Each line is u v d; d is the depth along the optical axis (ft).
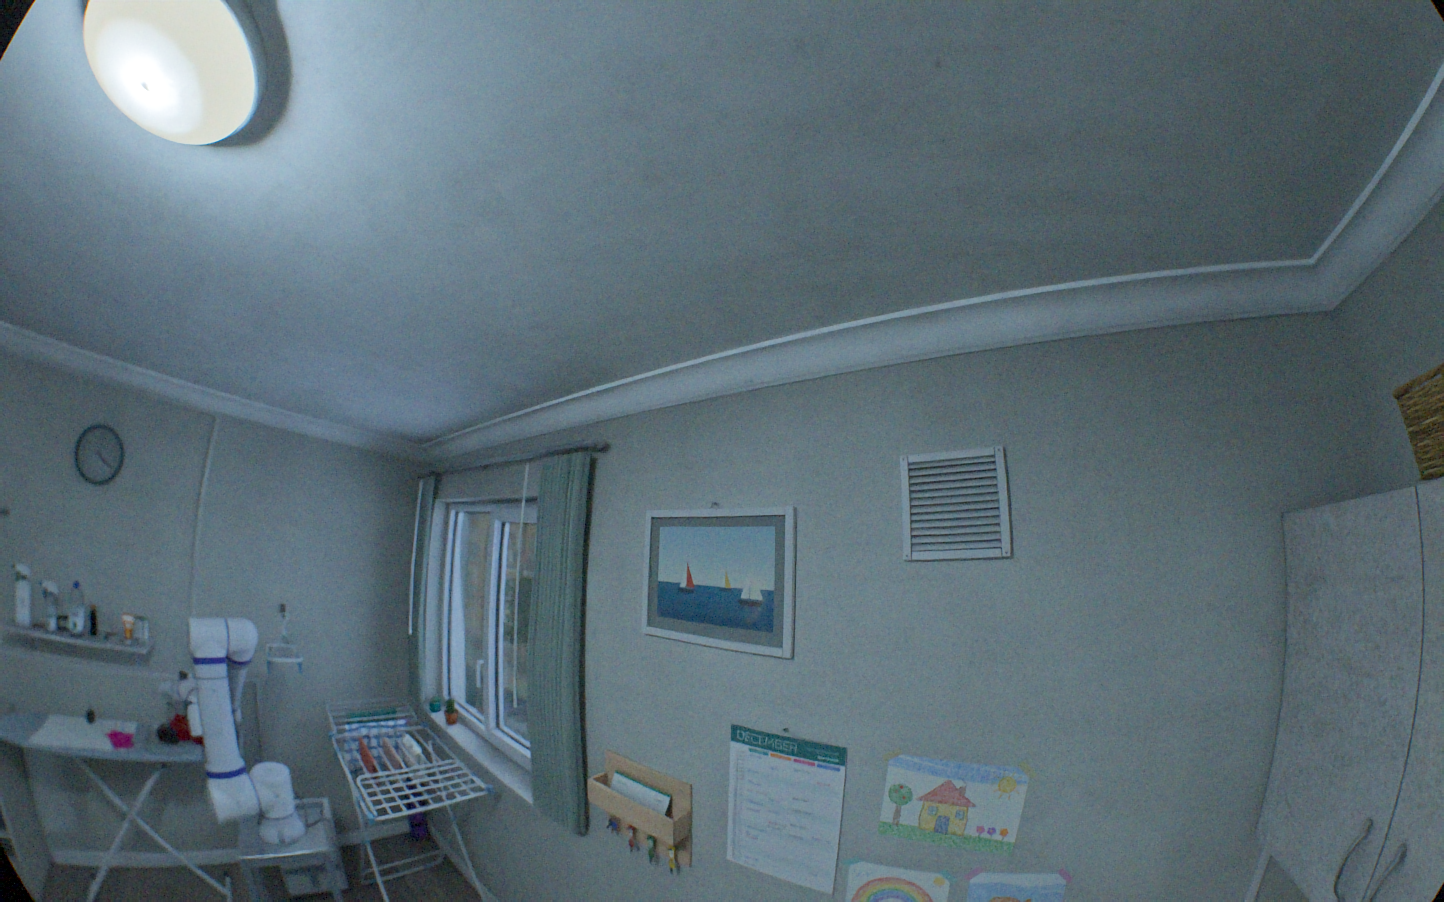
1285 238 1.171
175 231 1.247
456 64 1.071
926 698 2.474
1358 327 0.972
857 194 1.852
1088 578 2.105
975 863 1.927
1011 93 1.153
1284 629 1.237
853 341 3.203
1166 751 1.512
